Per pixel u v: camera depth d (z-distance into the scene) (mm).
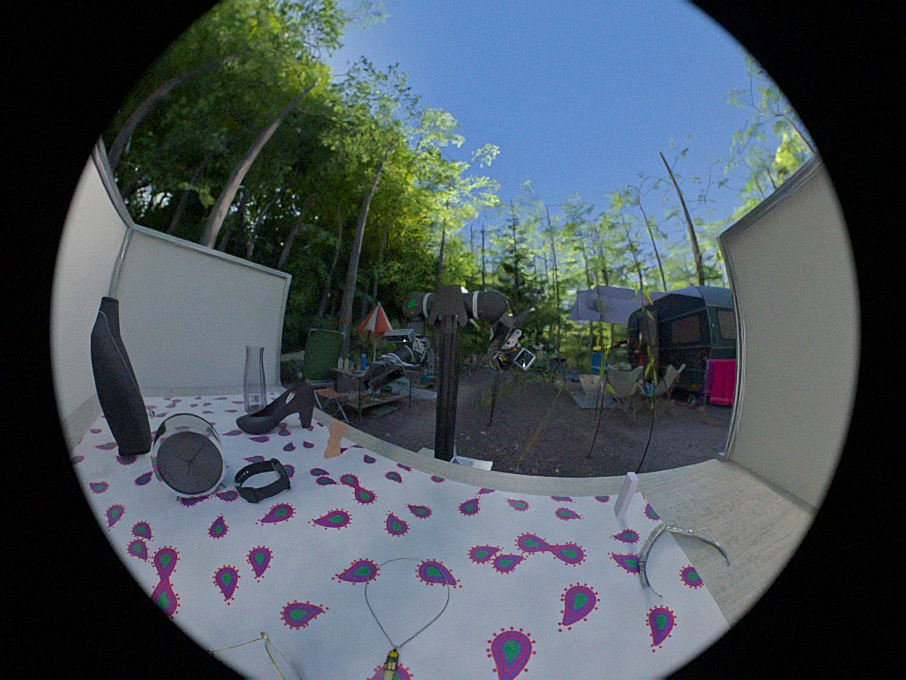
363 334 3471
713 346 1442
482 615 53
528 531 162
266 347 635
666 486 150
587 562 89
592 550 103
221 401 317
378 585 77
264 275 602
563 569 91
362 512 181
